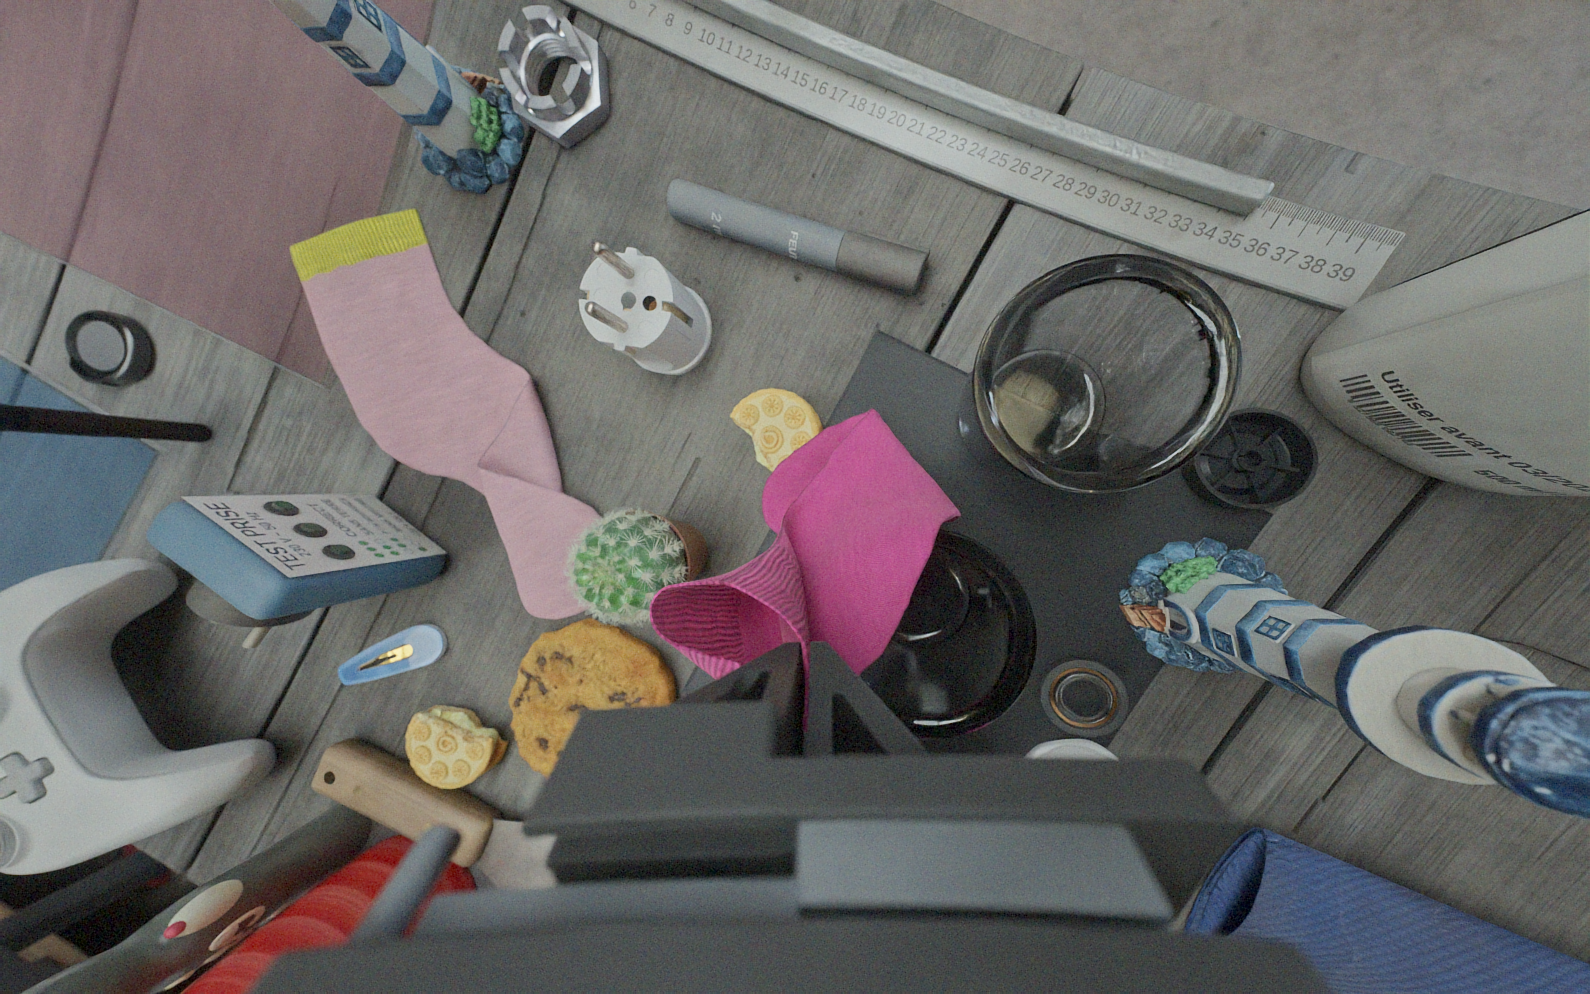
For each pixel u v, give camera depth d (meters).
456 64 0.261
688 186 0.228
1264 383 0.208
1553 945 0.205
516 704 0.260
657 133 0.246
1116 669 0.219
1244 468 0.199
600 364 0.257
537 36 0.242
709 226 0.232
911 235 0.228
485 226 0.264
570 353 0.260
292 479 0.291
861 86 0.226
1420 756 0.126
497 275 0.264
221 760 0.274
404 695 0.287
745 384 0.245
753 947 0.051
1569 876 0.203
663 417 0.253
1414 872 0.210
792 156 0.235
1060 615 0.221
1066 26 0.912
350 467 0.285
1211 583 0.191
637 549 0.188
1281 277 0.203
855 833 0.061
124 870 0.674
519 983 0.050
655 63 0.244
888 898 0.055
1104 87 0.213
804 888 0.057
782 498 0.228
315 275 0.274
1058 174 0.214
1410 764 0.126
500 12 0.256
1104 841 0.059
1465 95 0.833
